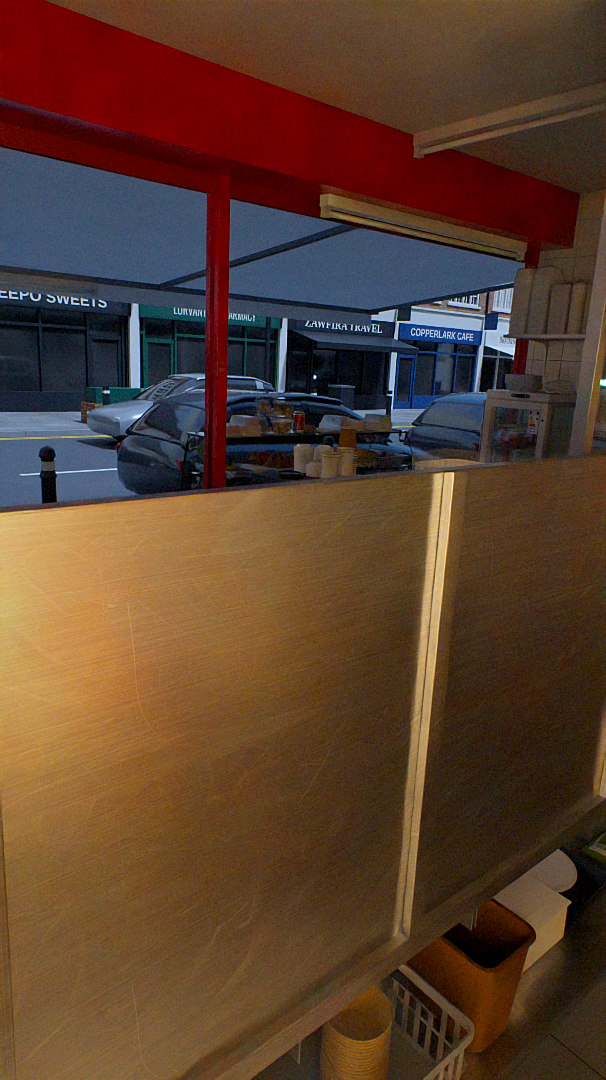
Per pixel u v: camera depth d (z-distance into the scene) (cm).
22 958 66.0
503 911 155.8
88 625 62.9
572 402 425.2
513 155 353.5
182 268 533.6
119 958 73.4
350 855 95.2
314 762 86.4
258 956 87.5
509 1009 152.2
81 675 63.5
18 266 516.4
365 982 101.2
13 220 404.4
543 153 348.4
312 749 85.7
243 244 467.7
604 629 130.5
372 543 84.7
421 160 335.0
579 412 209.7
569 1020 198.0
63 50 226.9
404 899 106.2
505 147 341.5
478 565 100.0
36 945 66.6
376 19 221.9
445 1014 141.3
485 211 371.7
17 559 57.5
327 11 218.4
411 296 676.8
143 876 73.1
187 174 289.0
